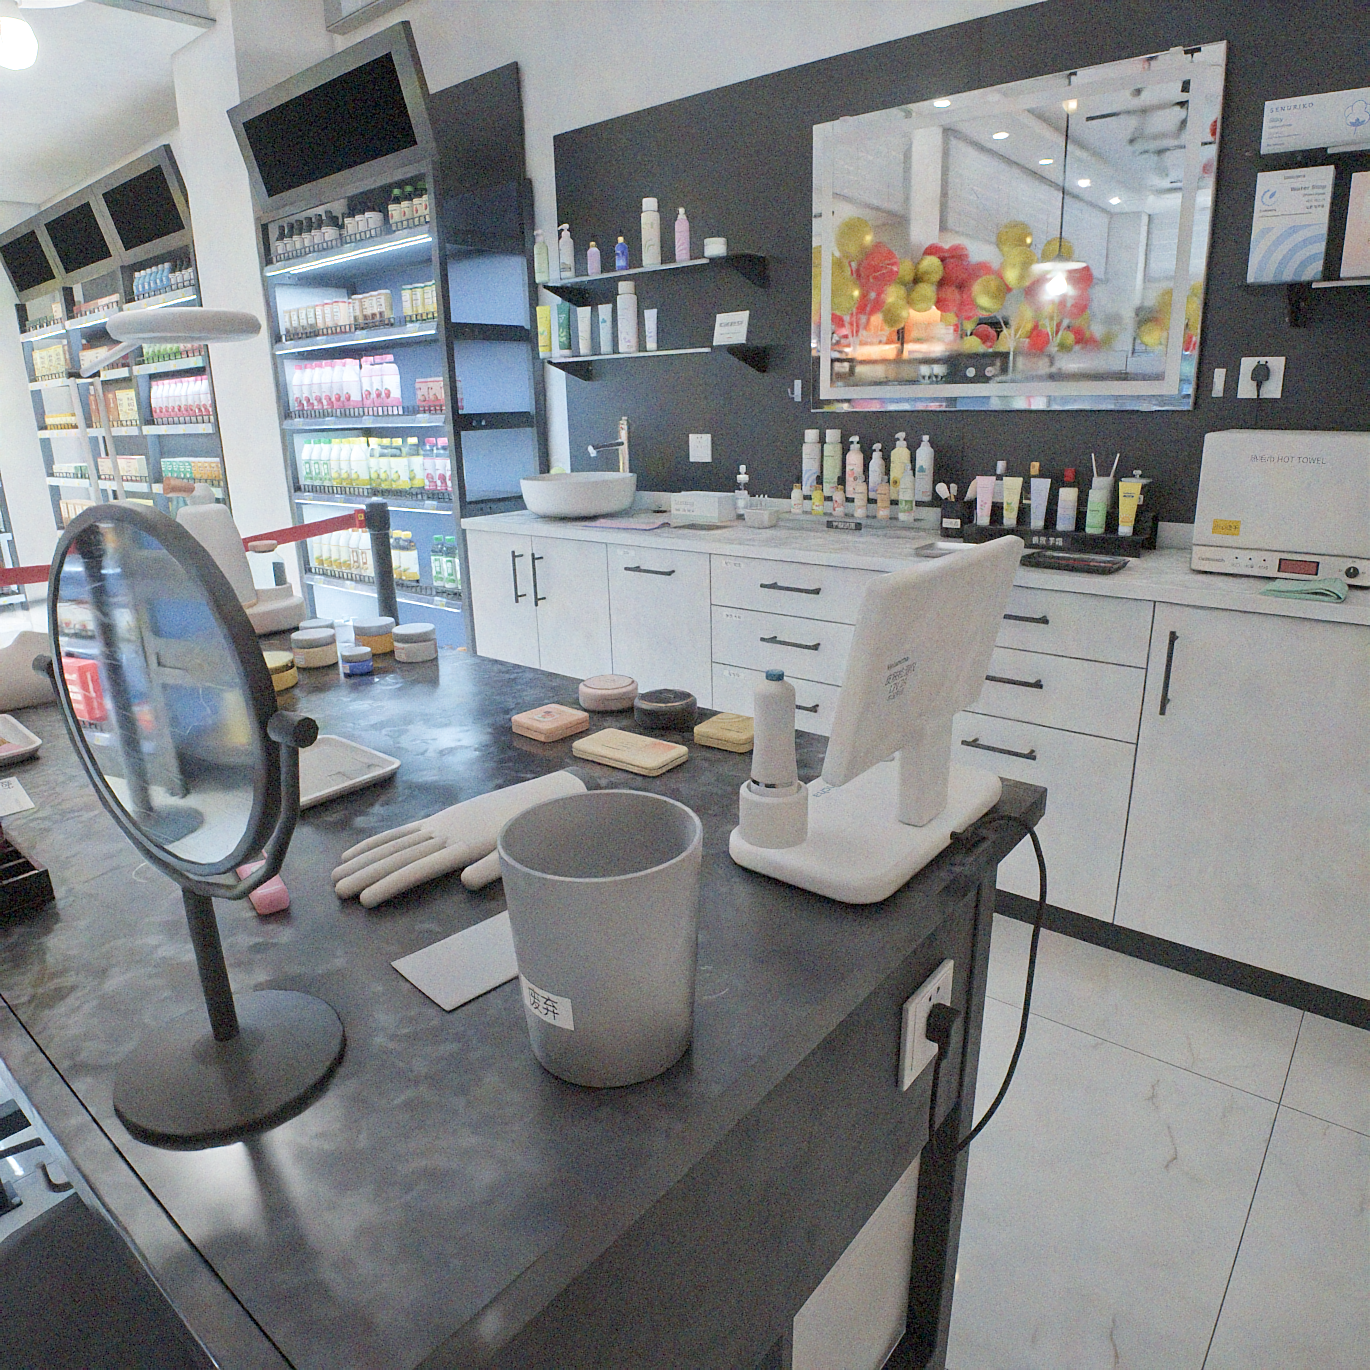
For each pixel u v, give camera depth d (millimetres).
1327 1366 1121
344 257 3416
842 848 697
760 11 2499
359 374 3596
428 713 1106
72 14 3256
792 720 687
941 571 642
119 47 3597
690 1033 518
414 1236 400
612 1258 492
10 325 6094
